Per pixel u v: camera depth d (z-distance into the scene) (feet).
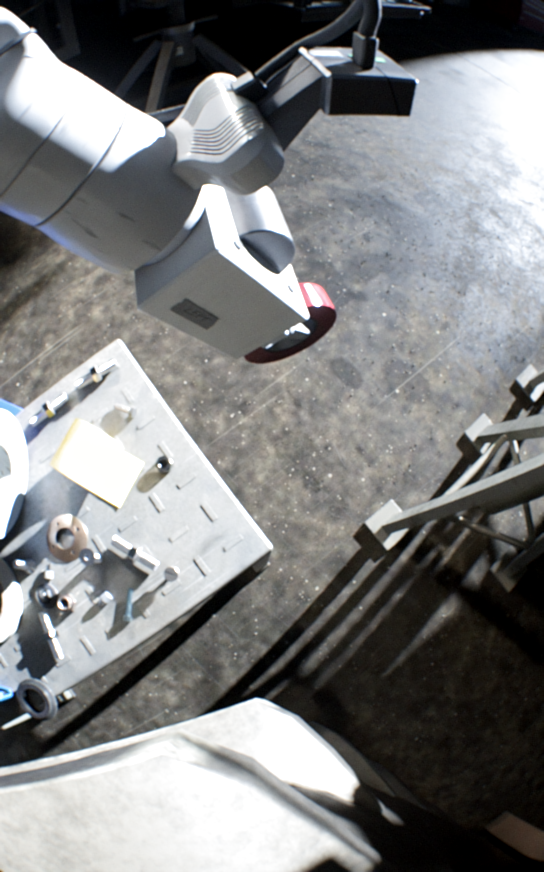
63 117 0.407
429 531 3.152
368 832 0.693
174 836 0.354
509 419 3.436
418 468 3.304
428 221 4.116
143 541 1.530
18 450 1.518
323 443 3.362
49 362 3.569
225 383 3.508
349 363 3.572
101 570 1.492
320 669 2.837
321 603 2.993
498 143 4.775
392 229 4.055
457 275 3.895
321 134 4.570
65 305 3.753
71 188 0.483
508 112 5.206
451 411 3.453
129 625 1.432
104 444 1.457
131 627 1.430
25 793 0.347
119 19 6.756
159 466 1.590
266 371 3.543
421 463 3.317
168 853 0.327
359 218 4.090
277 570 3.068
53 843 0.285
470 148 4.652
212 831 0.382
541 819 2.048
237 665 2.845
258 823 0.418
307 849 0.406
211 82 0.570
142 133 0.508
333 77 0.451
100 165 0.482
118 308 3.732
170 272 0.671
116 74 5.029
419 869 0.488
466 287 3.853
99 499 1.575
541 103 5.621
